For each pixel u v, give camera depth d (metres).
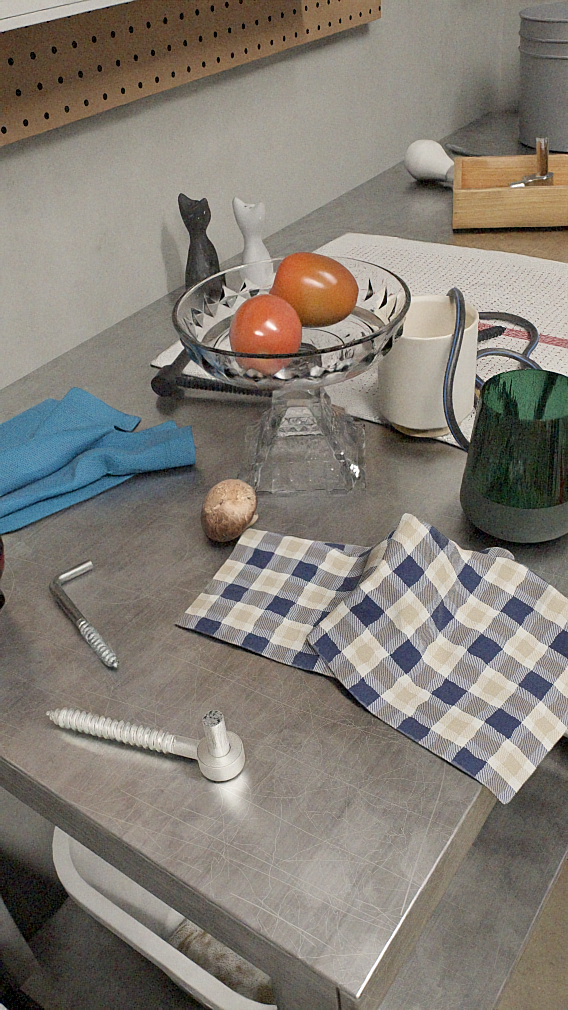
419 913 0.414
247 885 0.415
